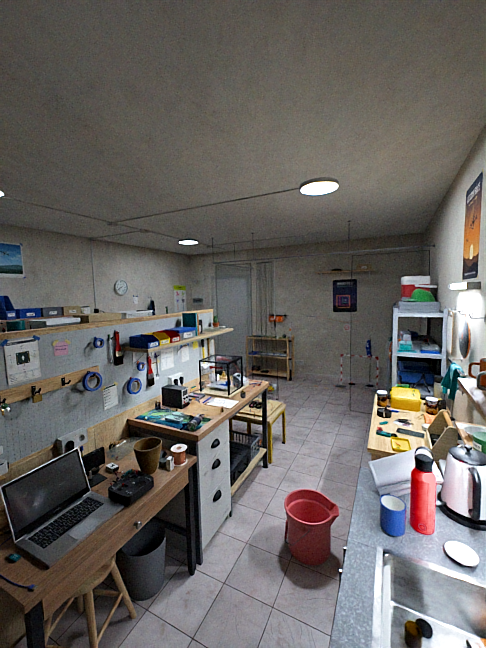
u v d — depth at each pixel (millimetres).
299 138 1719
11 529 1169
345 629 712
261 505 2371
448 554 905
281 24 985
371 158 2007
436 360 3120
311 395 4817
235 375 2616
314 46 1076
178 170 2123
